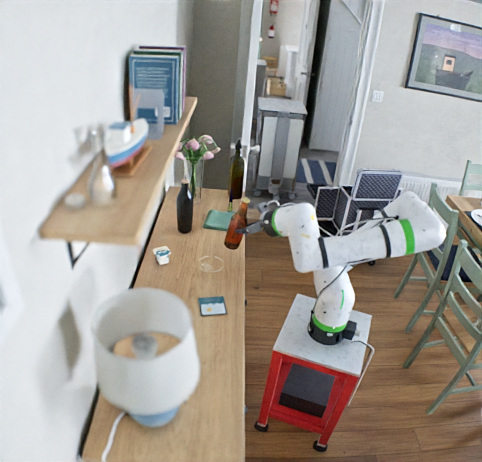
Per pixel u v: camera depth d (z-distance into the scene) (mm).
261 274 2879
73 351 906
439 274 2190
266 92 7652
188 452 932
